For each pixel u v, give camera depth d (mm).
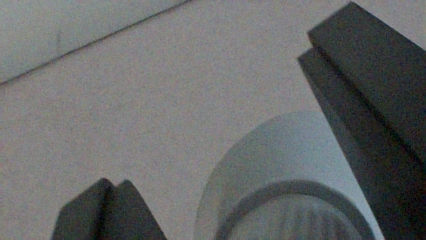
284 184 81
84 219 65
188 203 413
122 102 465
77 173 431
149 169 430
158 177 426
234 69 477
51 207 417
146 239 69
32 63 480
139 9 500
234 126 447
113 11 490
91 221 63
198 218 100
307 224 68
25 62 477
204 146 438
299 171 89
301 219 71
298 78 469
